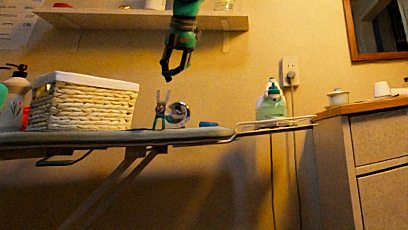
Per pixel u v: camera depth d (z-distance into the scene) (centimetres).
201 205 77.5
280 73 110.1
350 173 61.8
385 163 65.8
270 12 122.7
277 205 85.3
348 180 61.1
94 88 56.7
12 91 47.2
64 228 40.8
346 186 62.3
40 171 64.1
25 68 51.6
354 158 64.3
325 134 83.3
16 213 57.9
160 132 49.7
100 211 53.0
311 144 99.9
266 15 121.3
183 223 72.9
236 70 104.5
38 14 74.5
